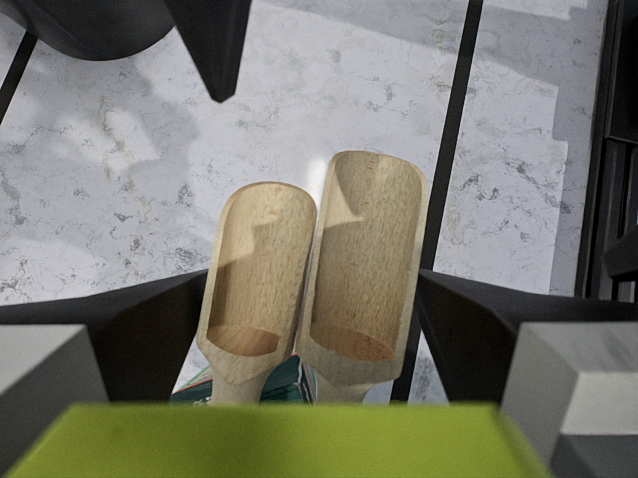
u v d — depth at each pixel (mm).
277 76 355
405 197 108
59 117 345
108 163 336
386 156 114
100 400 53
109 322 55
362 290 112
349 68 358
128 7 303
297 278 93
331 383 88
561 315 54
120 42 334
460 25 368
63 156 337
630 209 302
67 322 54
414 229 98
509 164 340
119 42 333
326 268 109
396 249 106
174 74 354
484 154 342
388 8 371
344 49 362
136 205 329
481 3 373
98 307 61
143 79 353
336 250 111
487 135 346
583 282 309
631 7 332
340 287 112
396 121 347
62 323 54
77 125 343
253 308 113
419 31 366
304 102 350
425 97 352
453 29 367
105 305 62
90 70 354
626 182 310
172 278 92
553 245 326
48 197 330
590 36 367
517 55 362
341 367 89
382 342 104
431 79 356
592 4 374
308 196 109
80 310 59
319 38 364
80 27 302
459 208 332
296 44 362
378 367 89
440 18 369
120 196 330
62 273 317
